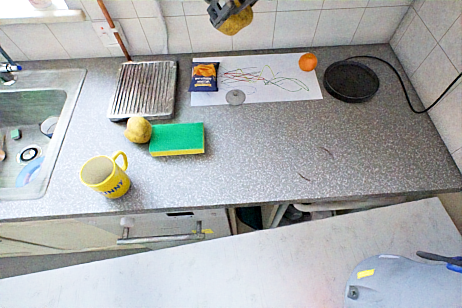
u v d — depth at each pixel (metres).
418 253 0.297
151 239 0.778
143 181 0.649
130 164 0.674
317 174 0.657
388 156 0.683
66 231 0.906
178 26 0.804
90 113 0.762
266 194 0.630
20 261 1.394
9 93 0.815
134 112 0.757
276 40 0.875
